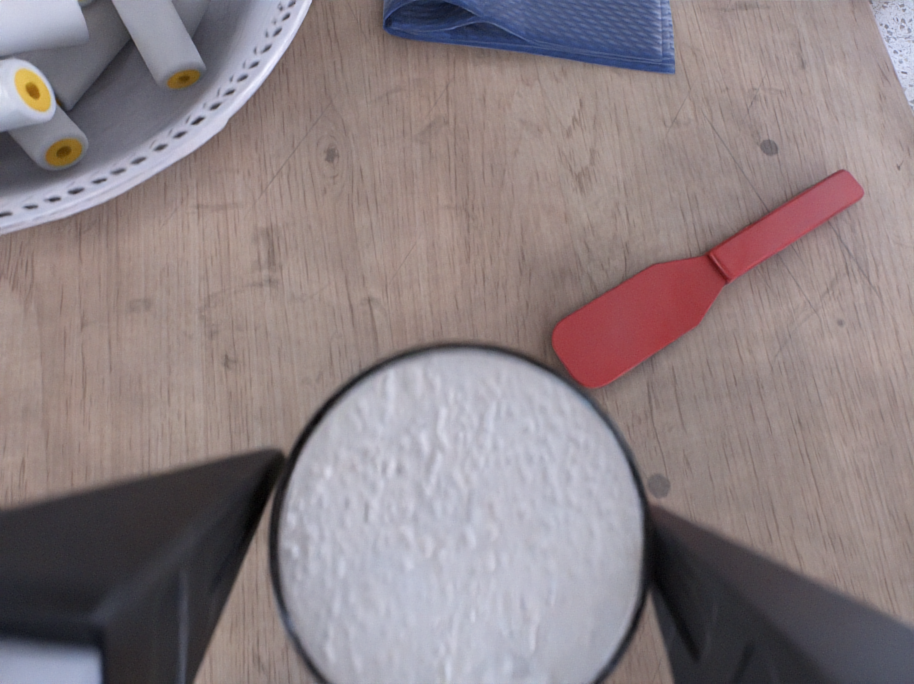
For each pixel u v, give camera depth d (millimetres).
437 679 87
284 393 281
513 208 320
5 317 279
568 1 356
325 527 91
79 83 283
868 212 341
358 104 330
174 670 71
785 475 293
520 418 99
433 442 96
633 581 93
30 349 276
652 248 321
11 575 53
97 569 56
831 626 67
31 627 50
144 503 75
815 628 66
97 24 282
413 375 99
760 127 351
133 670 58
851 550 285
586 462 98
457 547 92
